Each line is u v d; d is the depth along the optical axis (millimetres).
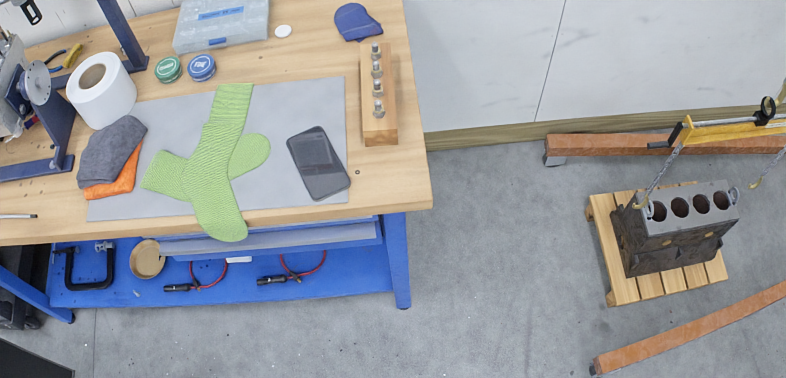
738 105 2018
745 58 1734
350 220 1133
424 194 1011
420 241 1933
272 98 1133
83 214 1012
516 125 2016
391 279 1657
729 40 1642
